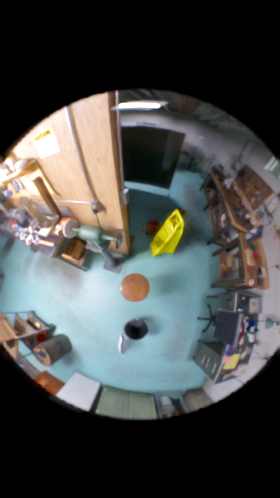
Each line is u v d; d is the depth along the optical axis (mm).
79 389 552
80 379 756
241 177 1430
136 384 917
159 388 877
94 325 1329
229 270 1583
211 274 1764
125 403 530
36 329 985
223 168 2229
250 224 1170
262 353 394
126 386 885
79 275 1624
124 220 955
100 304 1474
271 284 735
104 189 598
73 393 436
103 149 336
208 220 2322
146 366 1094
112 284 1614
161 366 1095
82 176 507
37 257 1669
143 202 2374
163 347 1247
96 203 693
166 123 1998
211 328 1359
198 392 690
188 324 1406
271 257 823
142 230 2006
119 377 968
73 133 226
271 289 713
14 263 1530
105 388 751
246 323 747
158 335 1332
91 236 762
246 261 978
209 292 1627
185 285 1668
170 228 1174
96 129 234
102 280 1627
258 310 796
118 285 1615
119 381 928
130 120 2069
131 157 1774
